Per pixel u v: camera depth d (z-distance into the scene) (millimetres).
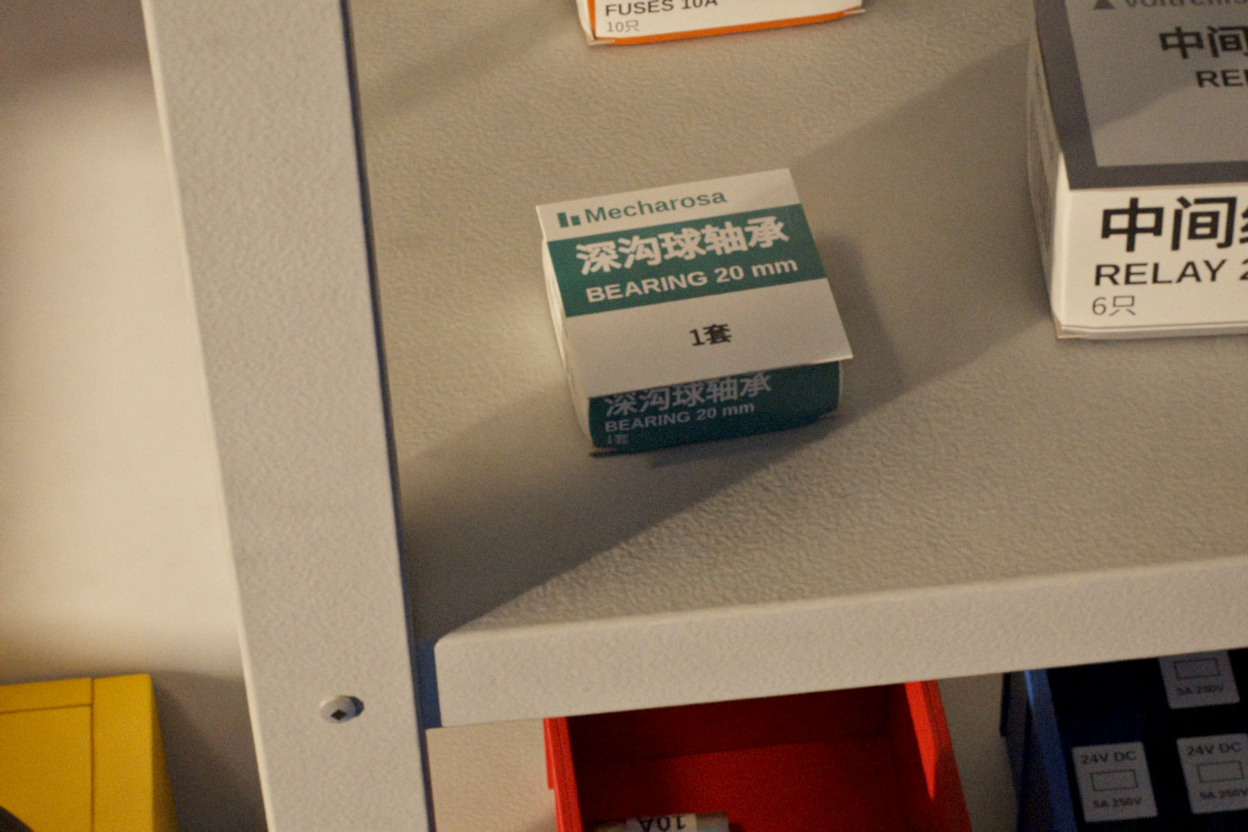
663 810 1070
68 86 1069
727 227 799
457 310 818
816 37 882
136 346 1142
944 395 794
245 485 708
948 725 1094
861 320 811
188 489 1187
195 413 1164
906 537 764
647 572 760
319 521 717
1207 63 794
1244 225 780
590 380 767
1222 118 781
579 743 1075
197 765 1280
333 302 678
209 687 1253
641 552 764
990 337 806
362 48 885
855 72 872
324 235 667
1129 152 774
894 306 814
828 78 871
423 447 788
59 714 1229
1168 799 1066
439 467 784
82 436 1166
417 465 784
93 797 1205
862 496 773
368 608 735
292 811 776
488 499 776
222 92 642
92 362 1145
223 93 642
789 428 788
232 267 670
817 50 878
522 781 1085
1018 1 889
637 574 760
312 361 688
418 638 749
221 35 633
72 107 1074
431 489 779
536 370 804
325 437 702
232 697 1258
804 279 787
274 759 764
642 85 871
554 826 1072
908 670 769
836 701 1076
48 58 1061
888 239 830
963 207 837
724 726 1077
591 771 1082
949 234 830
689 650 758
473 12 893
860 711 1080
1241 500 768
